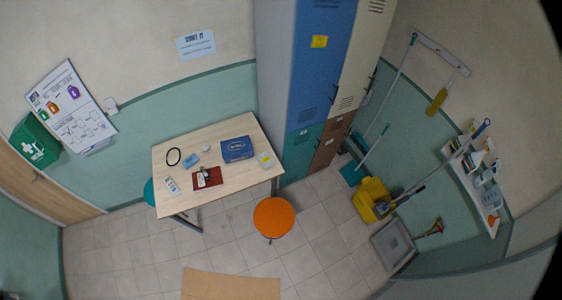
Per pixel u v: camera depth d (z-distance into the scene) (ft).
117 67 2.291
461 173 2.170
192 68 3.081
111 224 4.810
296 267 4.422
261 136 4.124
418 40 2.659
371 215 4.589
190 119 3.975
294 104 2.875
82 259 3.685
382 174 5.253
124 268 3.952
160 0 1.891
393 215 5.063
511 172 1.223
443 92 2.440
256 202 5.644
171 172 3.572
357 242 4.732
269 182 6.056
